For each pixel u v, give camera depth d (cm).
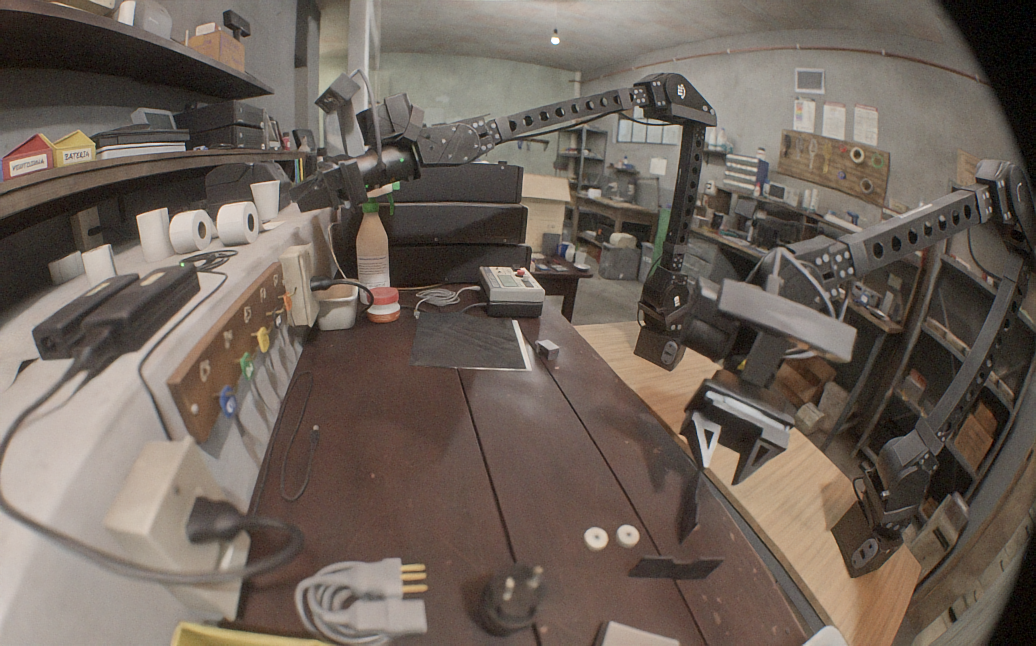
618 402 48.1
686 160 50.7
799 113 148.6
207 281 34.3
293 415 44.1
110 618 10.5
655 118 50.3
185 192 103.6
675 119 49.1
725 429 28.1
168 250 46.3
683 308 62.9
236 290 34.3
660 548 28.1
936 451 13.7
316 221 73.6
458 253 82.8
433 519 32.1
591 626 22.5
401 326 66.8
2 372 16.2
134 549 13.6
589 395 49.5
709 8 149.6
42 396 13.0
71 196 47.5
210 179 68.9
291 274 49.4
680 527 29.8
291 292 50.8
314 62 264.5
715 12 151.5
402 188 73.4
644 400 59.5
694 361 72.0
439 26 316.3
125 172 43.0
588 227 532.8
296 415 44.2
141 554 13.8
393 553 28.8
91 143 34.3
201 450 25.4
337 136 700.1
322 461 37.8
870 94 76.8
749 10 123.0
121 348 20.2
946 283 63.2
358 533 30.3
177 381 21.2
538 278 200.0
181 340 23.6
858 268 18.7
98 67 40.1
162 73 63.6
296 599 22.9
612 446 40.6
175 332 23.7
